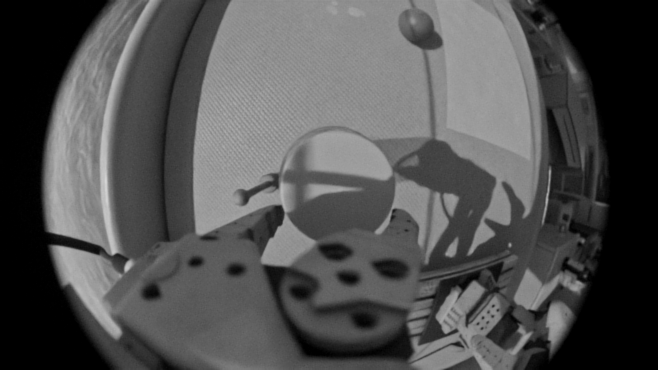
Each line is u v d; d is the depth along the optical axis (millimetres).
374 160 73
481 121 235
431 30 178
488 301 142
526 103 232
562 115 384
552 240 422
